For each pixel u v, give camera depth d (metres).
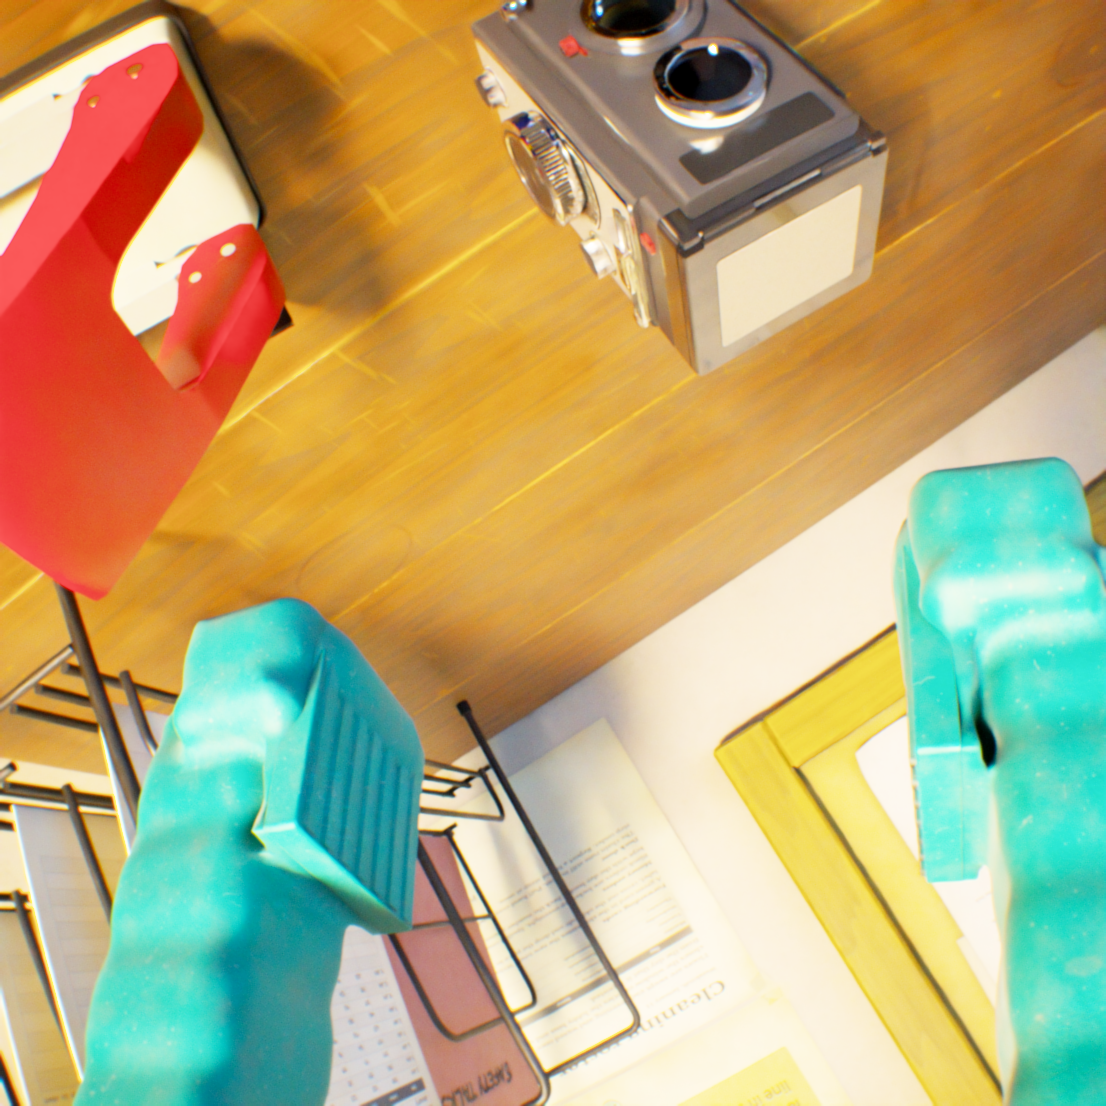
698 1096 0.905
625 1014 0.950
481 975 0.563
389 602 0.665
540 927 1.001
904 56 0.454
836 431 0.830
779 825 0.932
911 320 0.723
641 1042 0.937
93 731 0.444
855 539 1.035
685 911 0.967
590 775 1.035
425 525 0.605
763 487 0.849
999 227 0.667
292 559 0.558
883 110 0.485
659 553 0.850
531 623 0.831
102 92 0.237
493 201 0.407
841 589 1.023
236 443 0.449
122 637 0.528
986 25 0.460
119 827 0.463
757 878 0.960
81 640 0.391
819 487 0.927
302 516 0.528
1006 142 0.572
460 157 0.377
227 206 0.318
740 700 1.019
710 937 0.952
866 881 0.916
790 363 0.678
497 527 0.657
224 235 0.316
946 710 0.110
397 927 0.155
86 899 0.412
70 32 0.248
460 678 0.852
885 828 0.926
